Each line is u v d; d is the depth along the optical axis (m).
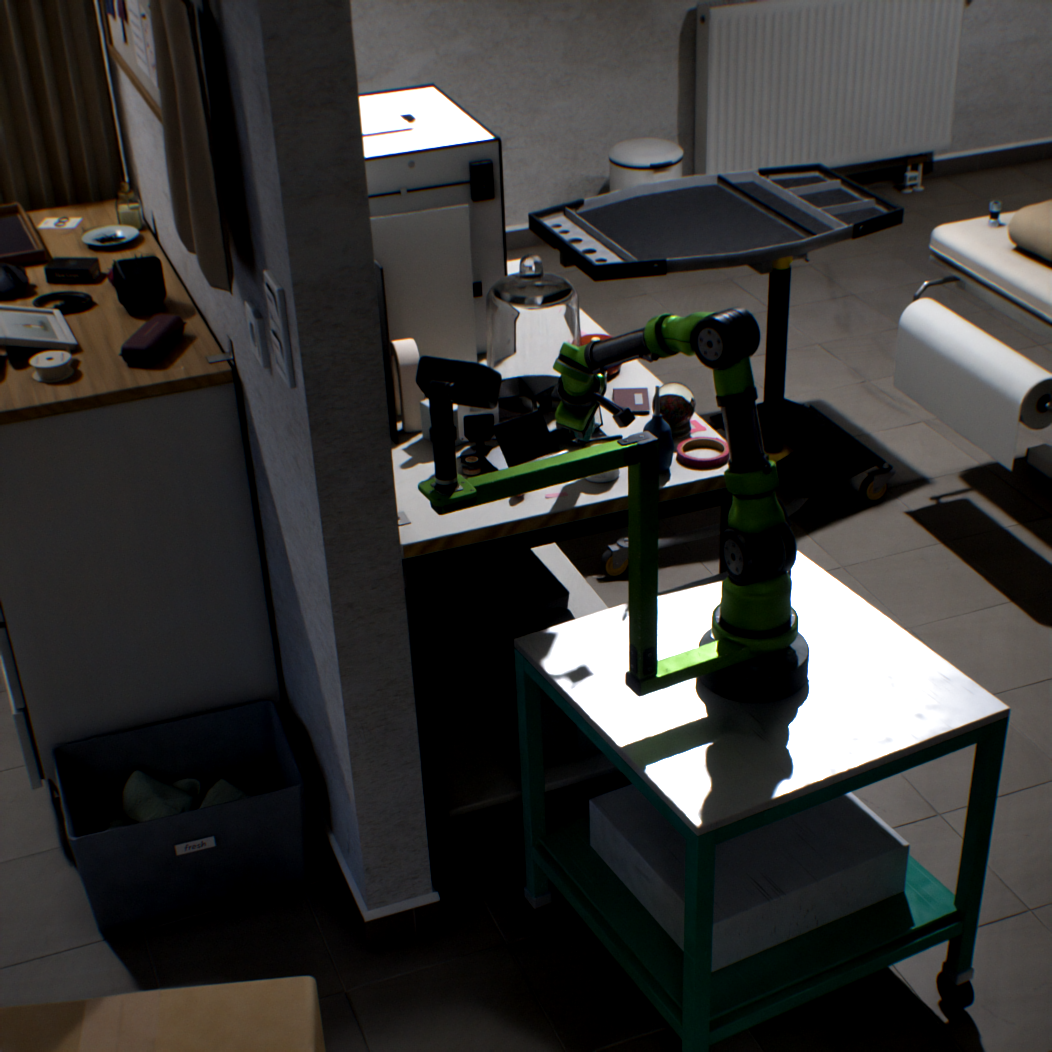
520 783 3.079
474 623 3.330
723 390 2.370
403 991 2.914
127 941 3.039
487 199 3.092
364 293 2.363
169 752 3.211
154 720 3.207
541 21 5.525
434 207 3.080
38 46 3.488
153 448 2.921
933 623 3.831
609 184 5.917
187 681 3.190
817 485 4.169
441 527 2.700
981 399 3.721
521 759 2.820
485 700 3.301
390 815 2.870
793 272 5.644
